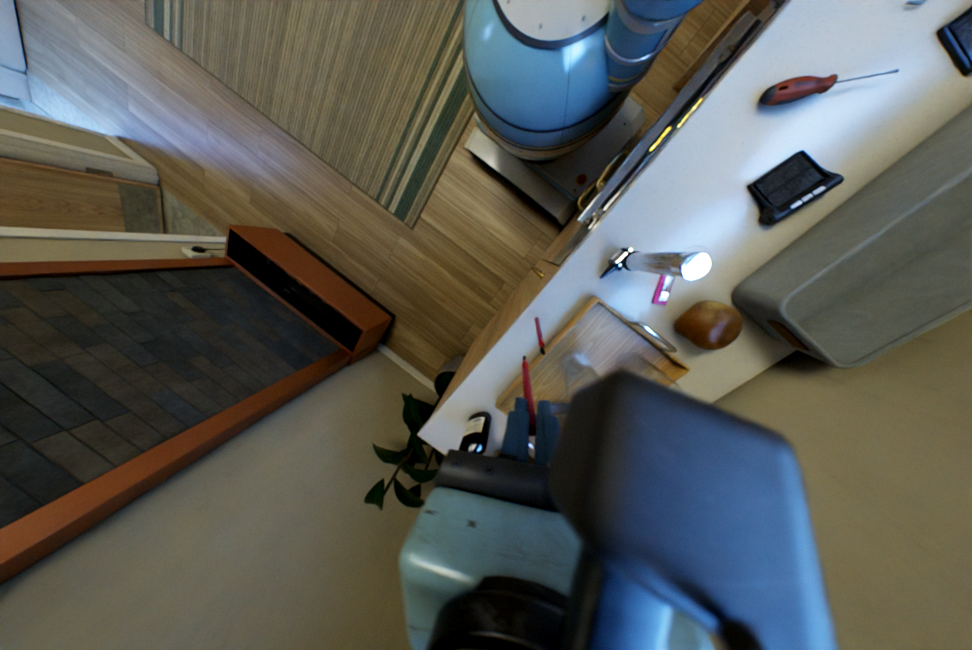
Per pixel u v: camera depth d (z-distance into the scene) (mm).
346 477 896
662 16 299
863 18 235
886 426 256
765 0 531
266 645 527
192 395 734
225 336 937
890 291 289
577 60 410
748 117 283
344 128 1172
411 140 1128
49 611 416
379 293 1488
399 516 904
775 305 280
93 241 953
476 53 472
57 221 1282
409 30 970
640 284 382
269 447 817
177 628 479
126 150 1476
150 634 457
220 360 860
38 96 1532
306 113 1185
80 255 885
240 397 813
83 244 920
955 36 222
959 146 219
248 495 696
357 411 1139
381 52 1020
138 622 458
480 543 67
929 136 250
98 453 541
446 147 1106
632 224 354
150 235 1129
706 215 329
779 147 286
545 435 132
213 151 1386
